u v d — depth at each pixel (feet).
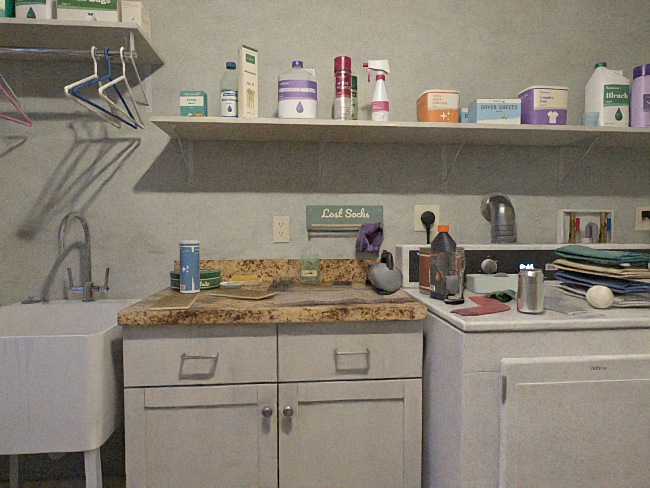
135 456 3.960
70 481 5.710
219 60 5.713
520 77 6.106
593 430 3.415
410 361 4.169
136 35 4.787
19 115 5.508
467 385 3.422
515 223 6.185
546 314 3.684
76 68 5.550
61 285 5.639
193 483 4.043
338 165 5.915
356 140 5.785
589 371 3.402
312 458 4.140
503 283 4.827
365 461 4.190
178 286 5.079
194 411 4.017
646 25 6.252
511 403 3.352
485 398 3.441
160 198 5.712
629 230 6.354
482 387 3.435
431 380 4.161
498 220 5.845
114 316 5.255
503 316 3.604
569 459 3.406
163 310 3.870
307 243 5.918
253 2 5.724
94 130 5.601
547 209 6.222
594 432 3.417
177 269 5.705
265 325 4.024
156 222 5.720
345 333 4.098
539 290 3.647
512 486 3.380
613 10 6.196
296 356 4.063
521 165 6.159
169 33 5.640
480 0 6.009
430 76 5.985
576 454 3.410
